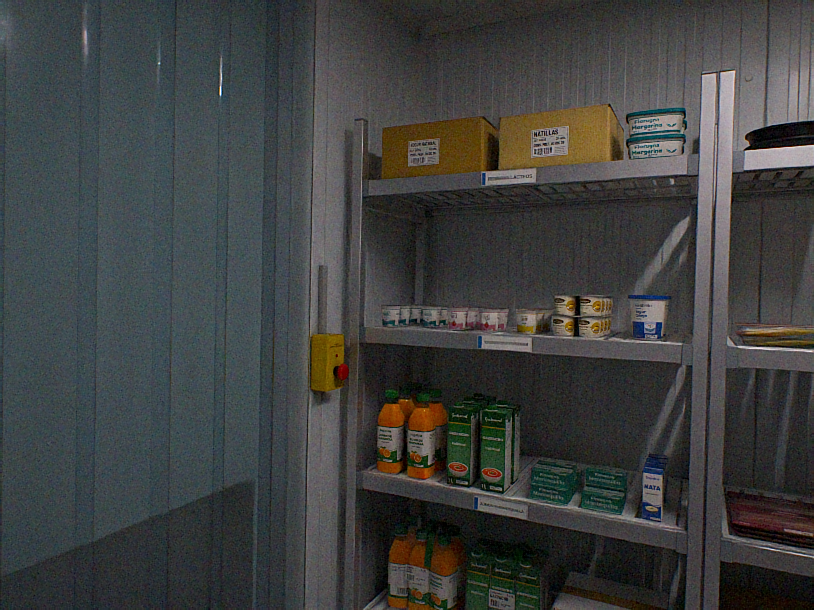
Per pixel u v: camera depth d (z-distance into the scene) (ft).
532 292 6.693
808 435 5.507
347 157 5.961
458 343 5.287
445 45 7.165
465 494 5.264
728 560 4.320
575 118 4.993
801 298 5.525
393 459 5.748
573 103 6.468
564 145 5.031
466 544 7.067
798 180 4.952
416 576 5.854
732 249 5.786
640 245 6.170
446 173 5.545
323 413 5.700
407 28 7.074
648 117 4.688
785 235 5.585
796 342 4.274
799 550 4.182
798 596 5.553
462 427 5.404
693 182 5.127
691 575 4.426
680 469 6.001
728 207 4.303
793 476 5.561
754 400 5.703
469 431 5.376
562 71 6.521
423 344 5.445
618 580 6.286
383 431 5.780
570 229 6.490
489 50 6.904
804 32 5.503
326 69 5.590
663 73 6.061
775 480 5.629
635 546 6.207
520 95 6.745
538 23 6.646
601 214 6.340
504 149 5.291
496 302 6.881
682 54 5.979
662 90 6.066
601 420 6.357
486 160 5.491
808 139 4.220
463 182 5.257
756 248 5.688
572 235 6.480
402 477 5.646
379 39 6.477
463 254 7.072
